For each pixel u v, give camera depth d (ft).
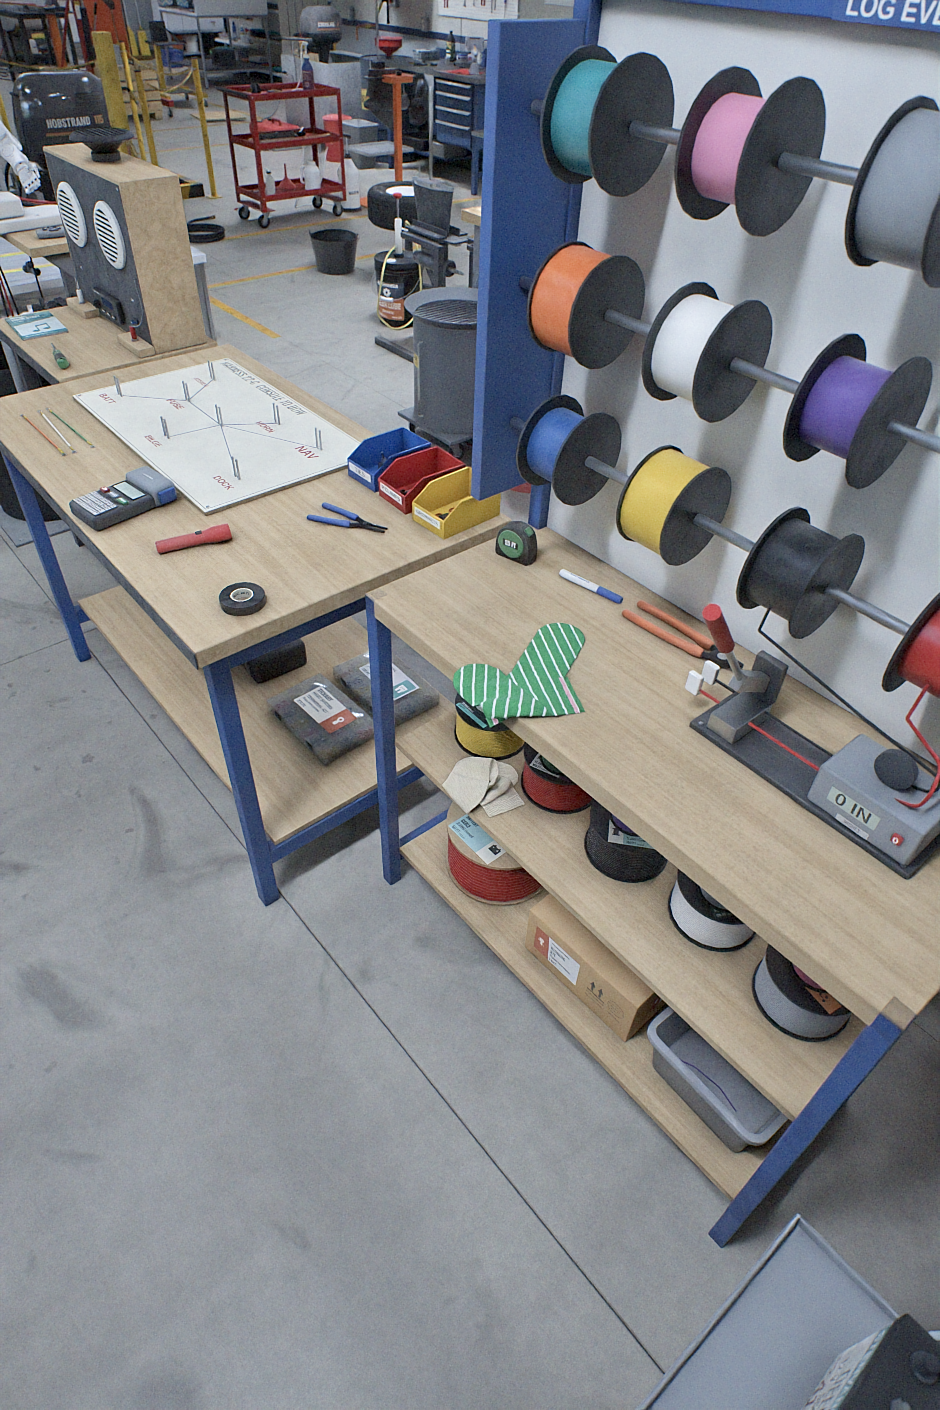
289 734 7.418
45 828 7.408
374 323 16.975
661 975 4.718
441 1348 4.791
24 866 7.106
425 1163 5.521
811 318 3.762
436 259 14.250
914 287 3.381
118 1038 6.054
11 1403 4.523
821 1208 5.400
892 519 3.872
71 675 8.892
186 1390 4.602
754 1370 3.165
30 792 7.701
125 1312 4.854
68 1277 4.968
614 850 5.041
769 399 4.094
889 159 2.750
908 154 2.711
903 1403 2.523
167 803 7.670
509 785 5.634
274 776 7.052
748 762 4.166
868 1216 5.373
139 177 7.422
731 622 4.884
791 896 3.636
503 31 3.658
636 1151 5.623
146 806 7.635
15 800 7.626
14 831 7.370
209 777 7.919
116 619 8.522
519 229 4.300
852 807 3.794
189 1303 4.901
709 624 3.459
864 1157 5.639
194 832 7.440
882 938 3.497
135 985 6.360
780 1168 4.286
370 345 16.084
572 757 4.198
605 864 5.173
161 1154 5.495
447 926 6.842
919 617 3.390
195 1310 4.877
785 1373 3.160
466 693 4.528
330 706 7.484
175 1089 5.807
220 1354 4.728
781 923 3.534
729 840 3.850
